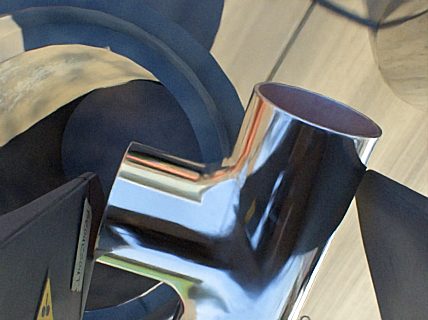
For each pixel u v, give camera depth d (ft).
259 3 0.938
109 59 0.828
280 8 0.935
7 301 0.300
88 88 0.950
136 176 0.426
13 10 0.664
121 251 0.428
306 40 0.937
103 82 0.953
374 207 0.433
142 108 0.967
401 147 0.943
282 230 0.413
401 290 0.382
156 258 0.428
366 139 0.397
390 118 0.940
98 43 0.658
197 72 0.650
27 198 0.883
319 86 0.946
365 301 0.978
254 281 0.430
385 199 0.404
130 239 0.422
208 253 0.424
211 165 0.458
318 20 0.934
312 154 0.391
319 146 0.389
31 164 0.908
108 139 0.979
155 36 0.651
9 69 0.748
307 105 0.479
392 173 0.949
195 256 0.425
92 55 0.805
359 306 0.980
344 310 0.983
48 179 0.947
